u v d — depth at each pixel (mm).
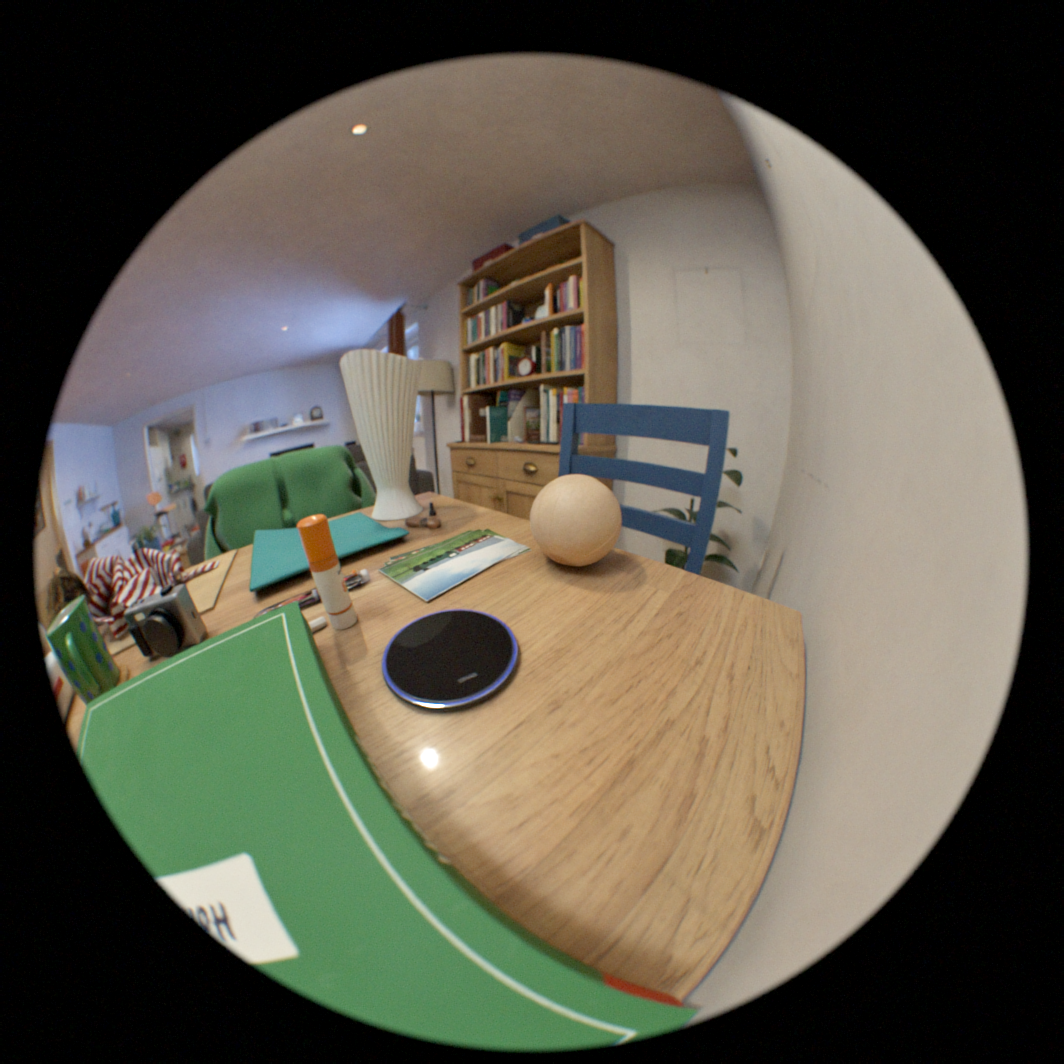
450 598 261
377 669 177
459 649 190
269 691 97
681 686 161
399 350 2154
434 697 152
